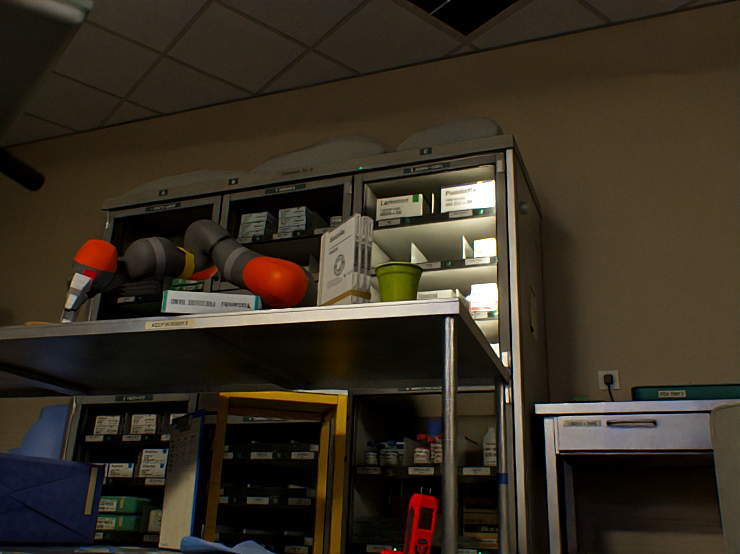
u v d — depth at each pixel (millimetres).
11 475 1609
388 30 3806
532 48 3828
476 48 3912
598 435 2504
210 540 1914
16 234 4808
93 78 4314
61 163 4884
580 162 3508
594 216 3390
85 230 4584
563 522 2993
